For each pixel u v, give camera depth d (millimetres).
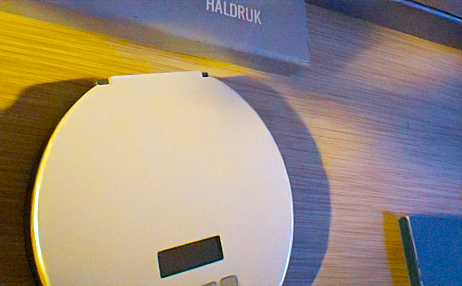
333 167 311
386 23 385
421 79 395
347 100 344
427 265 299
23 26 254
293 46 301
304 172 298
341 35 372
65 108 246
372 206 311
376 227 305
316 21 366
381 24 387
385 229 308
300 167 298
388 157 338
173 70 286
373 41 387
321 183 300
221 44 276
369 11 368
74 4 242
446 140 375
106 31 264
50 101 244
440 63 417
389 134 348
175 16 268
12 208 214
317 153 309
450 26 387
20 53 247
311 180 298
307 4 369
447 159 366
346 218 297
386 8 363
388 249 302
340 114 334
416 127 365
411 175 340
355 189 311
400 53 397
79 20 252
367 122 343
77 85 254
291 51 298
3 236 208
